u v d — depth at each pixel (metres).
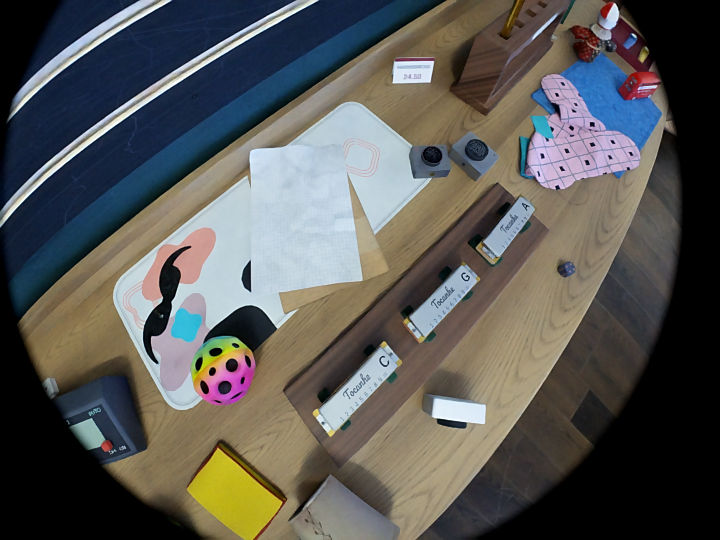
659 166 1.479
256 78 0.382
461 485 0.291
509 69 0.514
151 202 0.412
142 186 0.383
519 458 0.954
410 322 0.323
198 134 0.397
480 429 0.315
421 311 0.324
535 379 0.335
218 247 0.410
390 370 0.300
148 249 0.411
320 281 0.378
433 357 0.340
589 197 0.438
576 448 0.943
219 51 0.325
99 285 0.385
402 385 0.328
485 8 0.644
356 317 0.372
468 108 0.512
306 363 0.350
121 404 0.302
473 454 0.304
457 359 0.349
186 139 0.388
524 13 0.448
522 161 0.460
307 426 0.312
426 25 0.556
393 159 0.467
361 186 0.448
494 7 0.647
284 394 0.336
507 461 0.953
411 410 0.327
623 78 0.552
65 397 0.280
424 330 0.316
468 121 0.500
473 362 0.347
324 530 0.227
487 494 0.908
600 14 0.485
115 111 0.289
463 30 0.606
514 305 0.374
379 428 0.310
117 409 0.291
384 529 0.235
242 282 0.390
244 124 0.447
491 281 0.376
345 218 0.419
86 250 0.374
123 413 0.297
